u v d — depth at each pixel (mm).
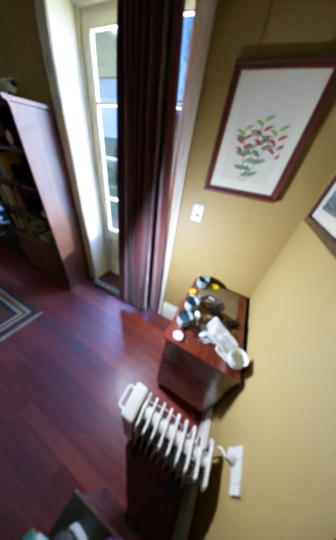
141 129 876
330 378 354
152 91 787
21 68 1217
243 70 693
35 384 1238
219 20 667
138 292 1681
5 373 1273
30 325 1606
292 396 438
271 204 881
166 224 1184
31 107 1125
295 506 313
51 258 1882
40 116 1184
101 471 950
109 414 1148
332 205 600
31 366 1329
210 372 831
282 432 424
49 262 1968
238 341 893
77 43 1133
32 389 1212
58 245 1670
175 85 754
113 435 1070
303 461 338
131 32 707
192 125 866
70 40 1094
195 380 951
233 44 681
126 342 1571
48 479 905
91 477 929
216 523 538
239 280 1194
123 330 1668
